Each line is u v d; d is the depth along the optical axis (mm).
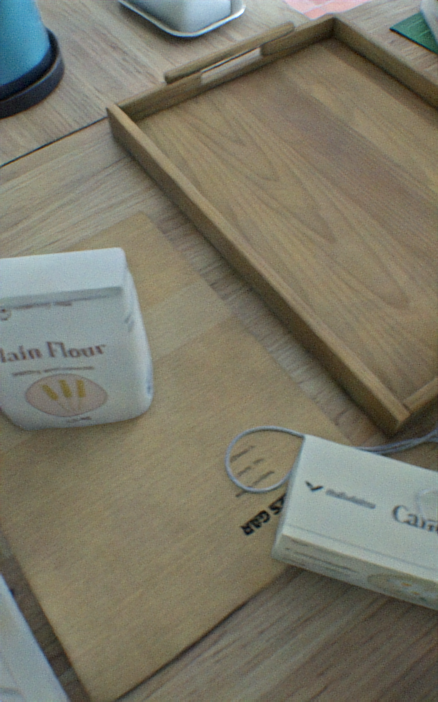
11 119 648
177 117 629
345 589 386
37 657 364
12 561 400
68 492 420
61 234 557
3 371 367
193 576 388
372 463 350
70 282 342
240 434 437
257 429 439
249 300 511
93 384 390
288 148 600
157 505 413
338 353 442
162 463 429
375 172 578
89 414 429
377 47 654
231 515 408
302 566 388
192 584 385
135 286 516
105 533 404
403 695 352
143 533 403
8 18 589
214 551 396
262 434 440
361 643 369
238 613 380
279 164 588
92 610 378
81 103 660
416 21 731
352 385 445
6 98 632
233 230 510
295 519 334
